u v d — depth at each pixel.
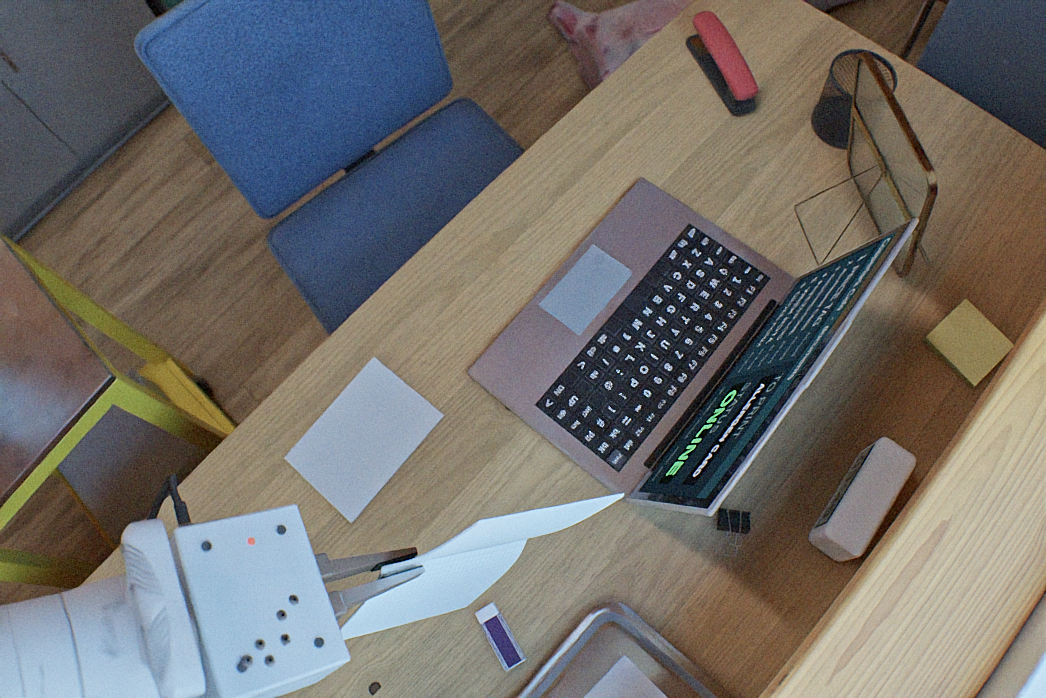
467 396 0.816
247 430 0.825
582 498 0.760
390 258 1.219
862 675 0.431
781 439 0.763
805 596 0.699
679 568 0.723
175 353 1.709
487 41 1.989
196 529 0.396
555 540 0.746
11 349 0.919
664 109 0.941
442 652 0.713
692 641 0.695
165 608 0.324
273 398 0.838
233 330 1.716
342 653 0.400
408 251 1.220
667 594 0.715
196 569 0.383
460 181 1.250
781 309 0.768
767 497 0.741
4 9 1.446
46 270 1.102
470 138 1.292
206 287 1.771
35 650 0.313
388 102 1.228
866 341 0.794
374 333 0.857
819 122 0.908
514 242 0.885
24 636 0.314
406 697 0.699
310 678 0.402
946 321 0.783
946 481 0.471
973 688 0.419
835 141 0.886
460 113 1.324
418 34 1.167
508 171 0.926
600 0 2.011
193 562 0.384
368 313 0.868
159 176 1.928
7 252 0.985
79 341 0.912
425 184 1.258
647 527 0.742
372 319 0.864
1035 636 0.412
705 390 0.774
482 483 0.777
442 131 1.308
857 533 0.652
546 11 2.013
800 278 0.794
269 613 0.391
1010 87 0.884
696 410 0.763
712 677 0.679
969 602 0.440
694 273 0.830
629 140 0.927
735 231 0.862
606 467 0.758
